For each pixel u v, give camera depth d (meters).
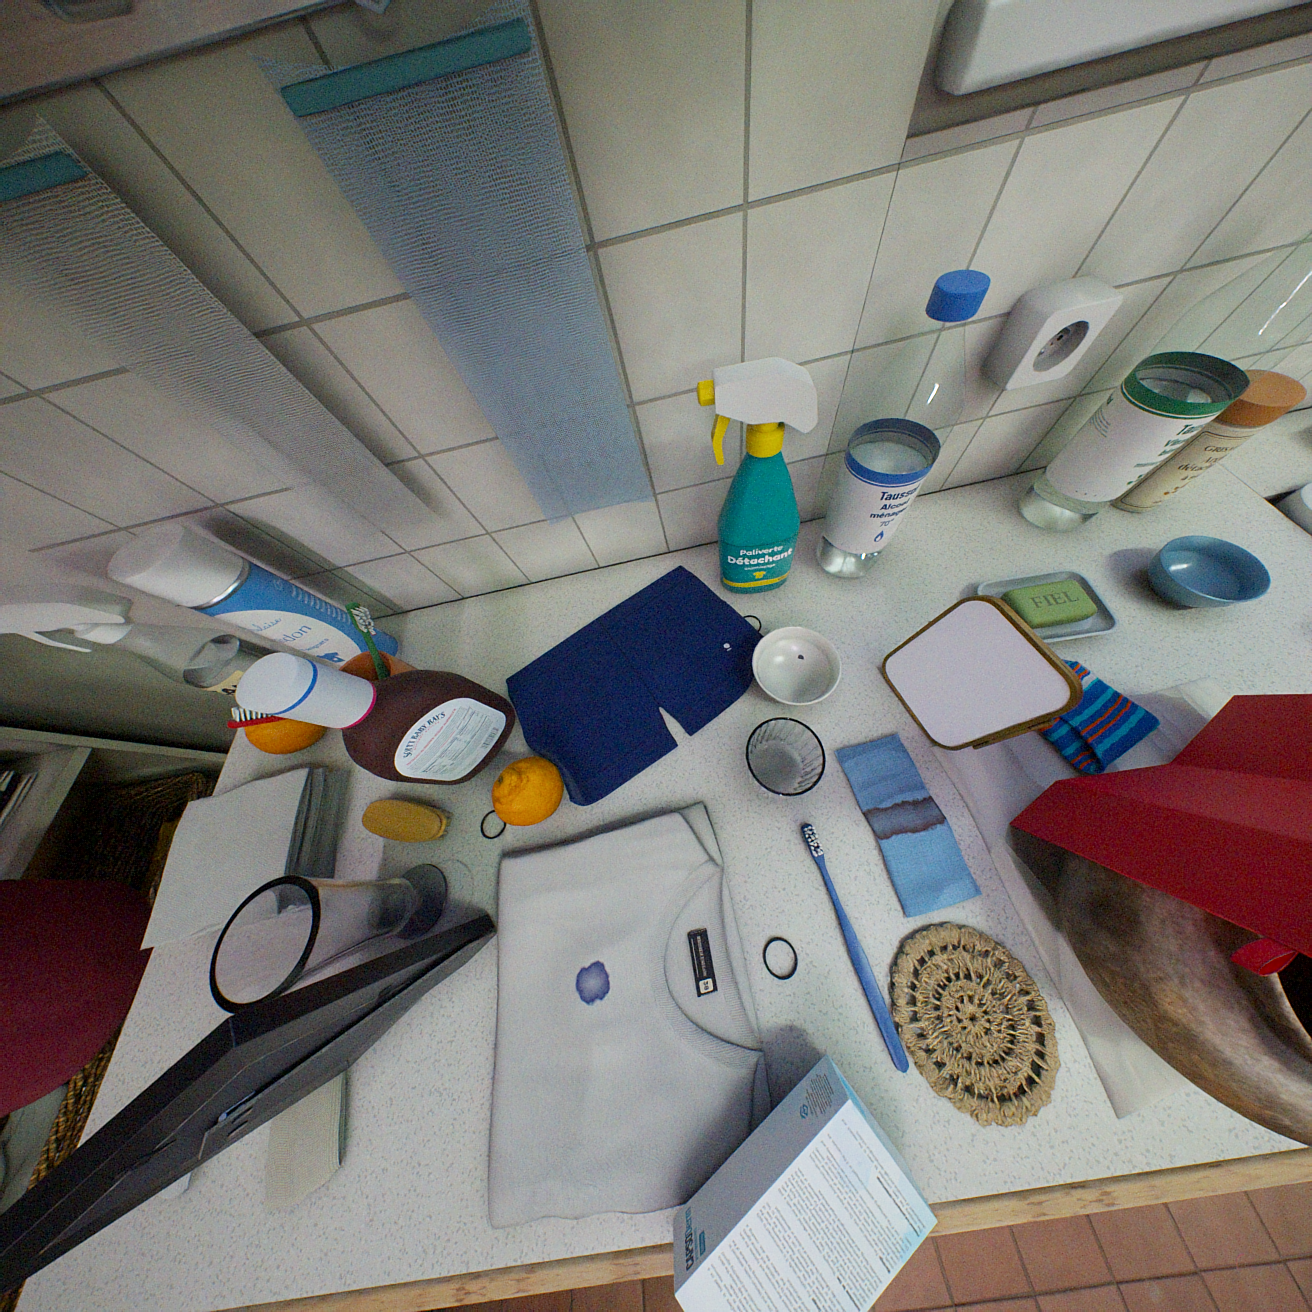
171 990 0.376
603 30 0.185
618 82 0.199
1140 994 0.229
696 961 0.326
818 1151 0.237
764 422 0.295
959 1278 0.758
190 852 0.379
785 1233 0.227
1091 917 0.254
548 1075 0.303
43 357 0.253
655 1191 0.263
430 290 0.243
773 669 0.438
